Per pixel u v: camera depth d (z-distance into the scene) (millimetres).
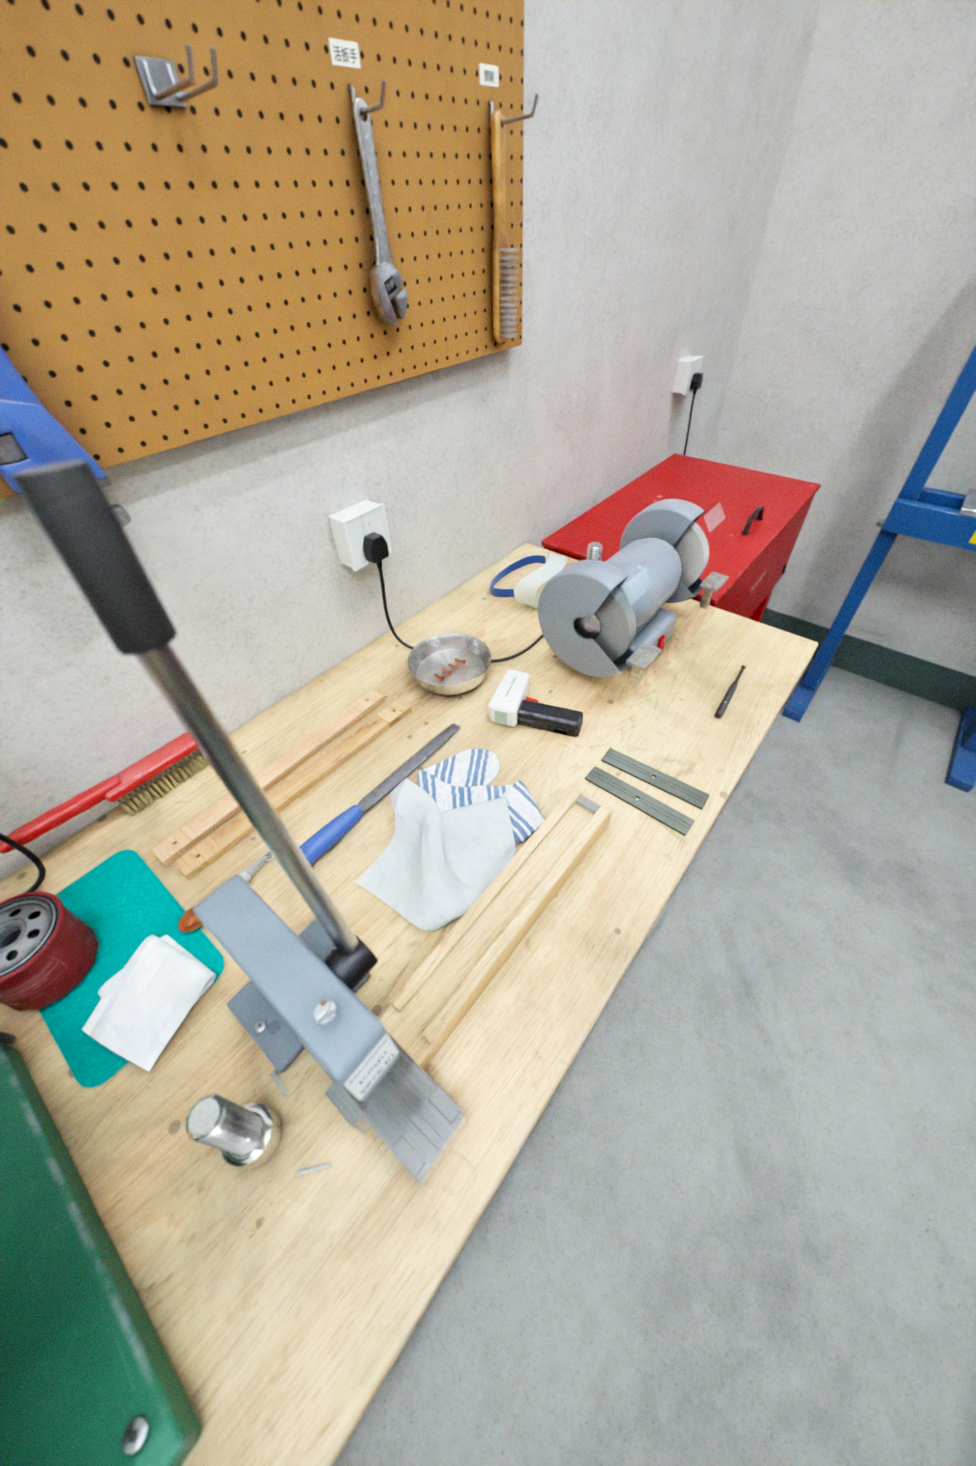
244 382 642
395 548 988
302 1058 534
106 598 219
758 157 1413
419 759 803
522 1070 522
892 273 1517
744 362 1858
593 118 921
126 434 573
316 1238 441
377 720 862
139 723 747
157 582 686
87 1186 469
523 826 709
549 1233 1049
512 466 1156
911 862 1599
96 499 206
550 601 851
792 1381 911
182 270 551
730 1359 930
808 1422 881
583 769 792
